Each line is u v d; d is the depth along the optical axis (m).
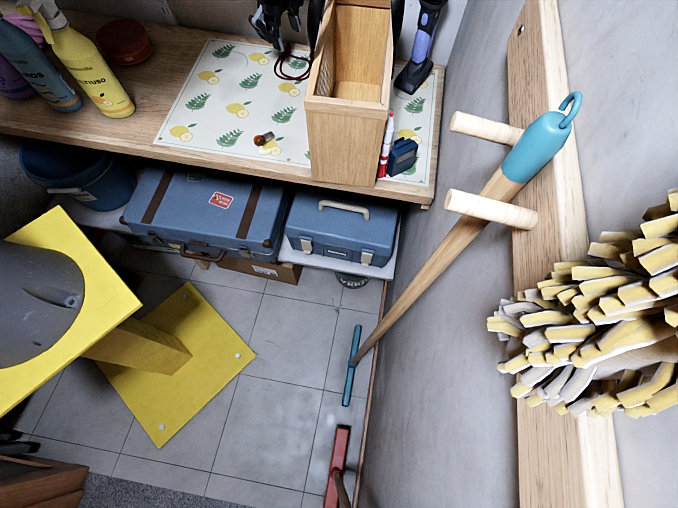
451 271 0.462
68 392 1.266
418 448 0.472
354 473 1.188
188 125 0.720
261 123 0.729
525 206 0.240
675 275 0.069
